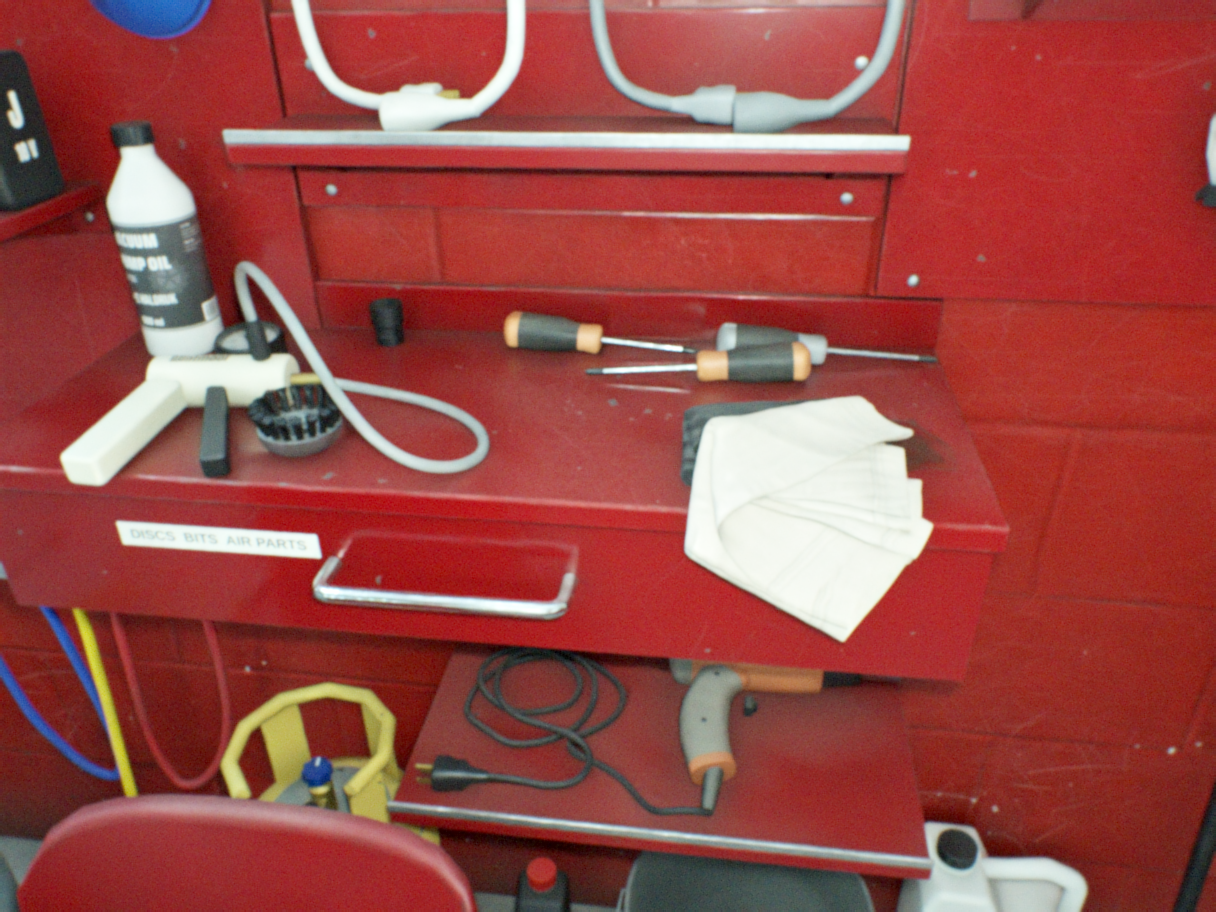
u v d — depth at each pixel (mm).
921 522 593
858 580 598
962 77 723
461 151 684
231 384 741
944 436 701
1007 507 924
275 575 718
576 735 906
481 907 1336
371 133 687
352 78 789
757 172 778
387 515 674
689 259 844
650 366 794
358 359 846
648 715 948
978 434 889
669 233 835
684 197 799
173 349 847
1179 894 1036
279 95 806
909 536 587
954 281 803
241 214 864
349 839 719
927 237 787
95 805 750
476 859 1318
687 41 738
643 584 672
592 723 940
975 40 710
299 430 669
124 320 938
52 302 940
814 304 836
